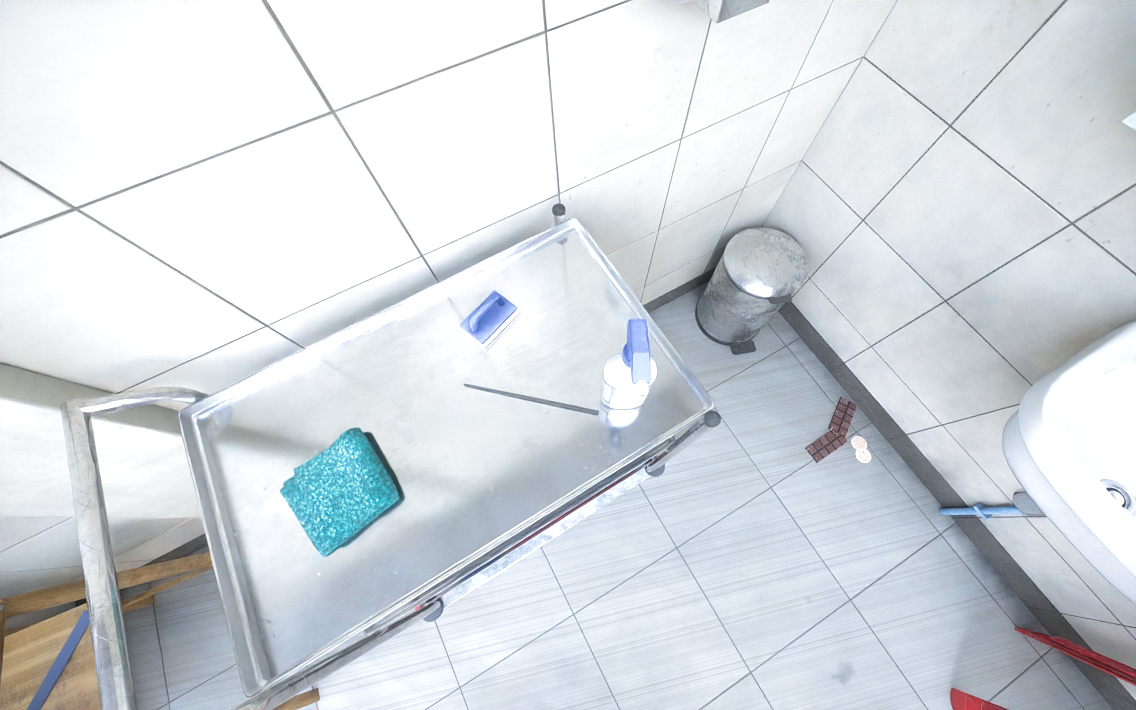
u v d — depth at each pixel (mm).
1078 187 771
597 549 1392
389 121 563
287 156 536
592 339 747
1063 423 673
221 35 413
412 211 704
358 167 594
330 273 726
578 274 797
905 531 1395
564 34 585
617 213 1012
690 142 926
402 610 872
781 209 1430
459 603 1341
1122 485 765
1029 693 1229
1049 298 888
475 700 1248
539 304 775
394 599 602
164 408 787
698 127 896
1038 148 794
